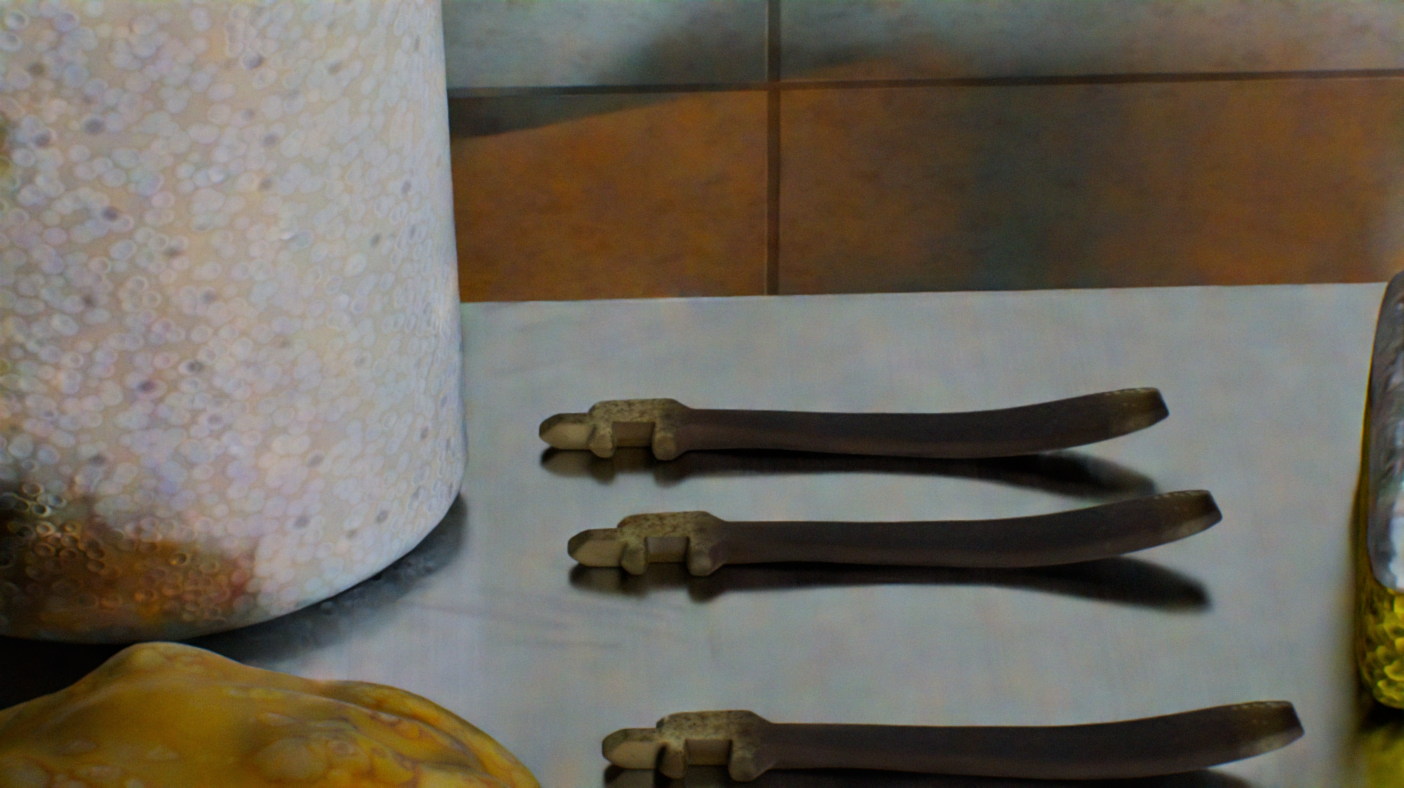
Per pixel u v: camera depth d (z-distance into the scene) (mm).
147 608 484
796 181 801
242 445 471
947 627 495
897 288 819
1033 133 794
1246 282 821
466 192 800
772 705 483
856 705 483
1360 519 496
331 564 490
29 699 485
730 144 794
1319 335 547
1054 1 774
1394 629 468
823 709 482
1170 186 804
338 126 451
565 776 472
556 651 492
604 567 505
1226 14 777
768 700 484
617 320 551
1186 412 532
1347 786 470
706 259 813
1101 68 784
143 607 484
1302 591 500
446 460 501
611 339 547
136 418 464
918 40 779
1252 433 528
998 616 497
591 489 519
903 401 535
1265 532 510
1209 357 543
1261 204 808
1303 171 803
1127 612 497
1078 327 549
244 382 465
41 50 429
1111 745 470
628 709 482
